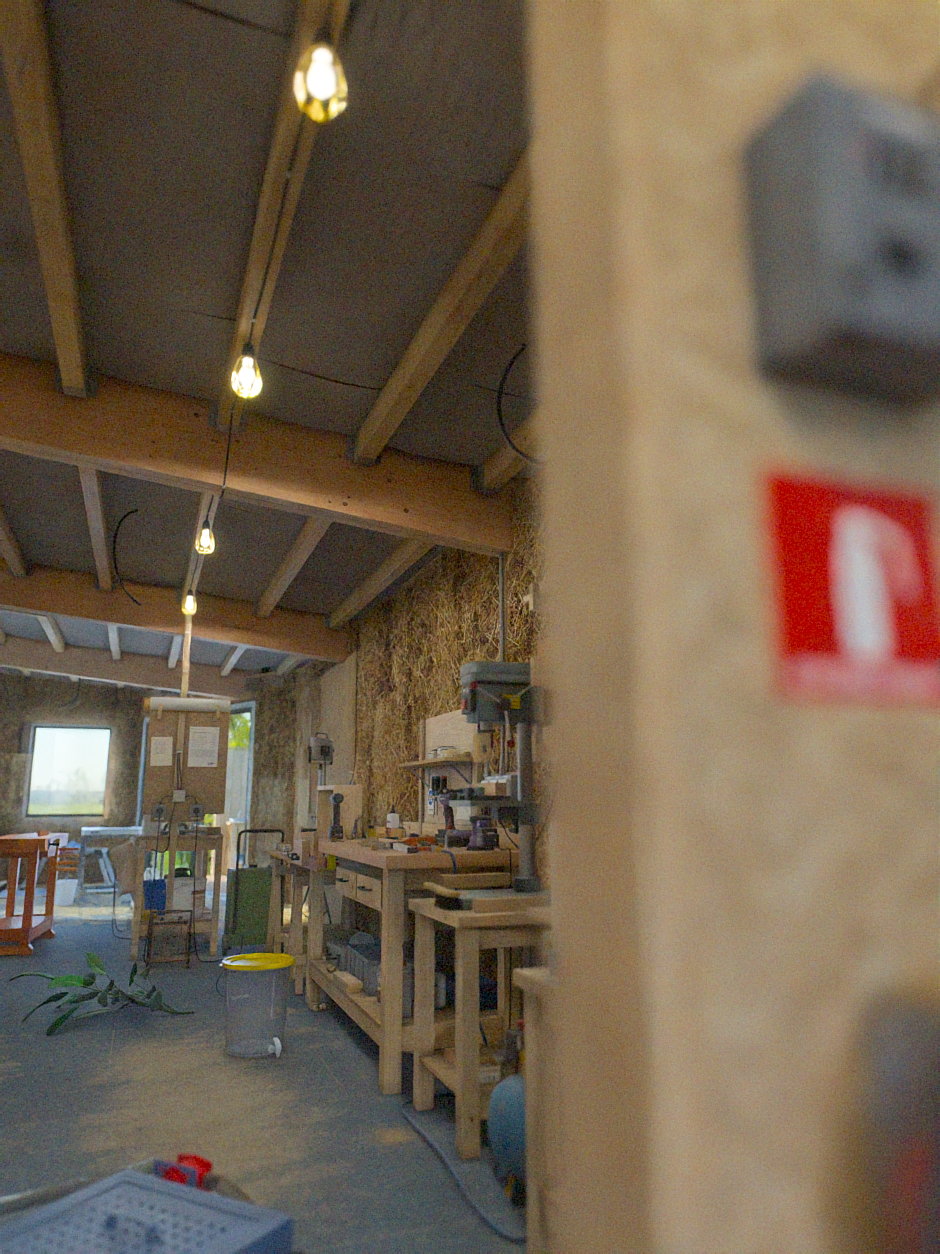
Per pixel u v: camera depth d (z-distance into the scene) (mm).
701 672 500
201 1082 3325
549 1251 1988
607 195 561
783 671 515
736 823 488
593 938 508
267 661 9520
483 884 3245
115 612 6529
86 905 9105
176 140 2179
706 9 614
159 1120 2927
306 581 6160
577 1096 512
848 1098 480
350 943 4556
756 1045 465
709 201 578
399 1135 2788
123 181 2350
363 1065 3536
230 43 1899
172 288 2811
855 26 675
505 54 1864
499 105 2000
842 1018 488
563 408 600
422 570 5405
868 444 588
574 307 595
